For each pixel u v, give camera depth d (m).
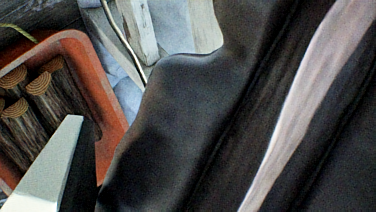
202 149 0.098
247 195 0.080
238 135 0.094
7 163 1.696
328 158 0.091
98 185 1.912
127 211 0.107
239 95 0.094
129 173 0.106
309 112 0.082
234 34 0.092
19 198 0.085
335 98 0.084
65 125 0.100
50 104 1.504
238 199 0.082
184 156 0.100
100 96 1.672
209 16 0.848
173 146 0.100
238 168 0.088
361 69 0.084
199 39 0.939
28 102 1.502
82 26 1.547
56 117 1.554
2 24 1.318
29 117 1.491
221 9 0.092
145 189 0.105
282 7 0.086
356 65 0.083
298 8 0.088
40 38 1.388
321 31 0.073
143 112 0.103
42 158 0.093
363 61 0.084
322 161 0.093
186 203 0.104
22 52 1.369
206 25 0.878
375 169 0.086
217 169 0.097
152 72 0.104
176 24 1.412
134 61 0.719
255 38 0.089
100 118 1.853
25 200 0.085
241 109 0.095
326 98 0.083
